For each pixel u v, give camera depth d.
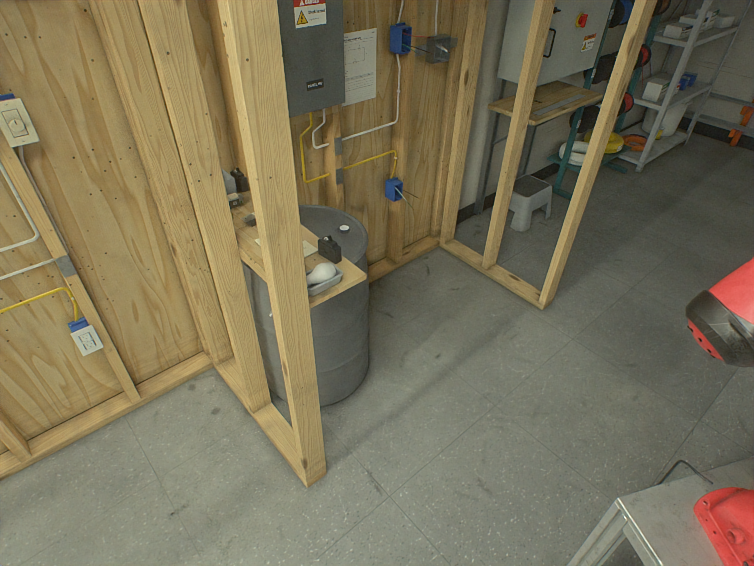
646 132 4.159
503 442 1.929
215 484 1.769
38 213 1.392
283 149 0.943
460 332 2.393
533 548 1.624
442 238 2.897
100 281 1.715
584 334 2.401
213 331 2.027
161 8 1.020
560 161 3.405
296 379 1.367
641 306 2.571
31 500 1.710
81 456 1.842
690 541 0.869
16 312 1.578
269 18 0.794
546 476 1.822
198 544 1.610
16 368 1.673
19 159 1.331
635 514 0.904
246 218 1.521
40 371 1.738
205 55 1.561
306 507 1.712
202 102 1.179
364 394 2.093
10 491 1.733
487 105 2.723
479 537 1.647
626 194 3.499
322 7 1.511
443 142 2.559
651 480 1.819
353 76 1.991
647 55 3.238
